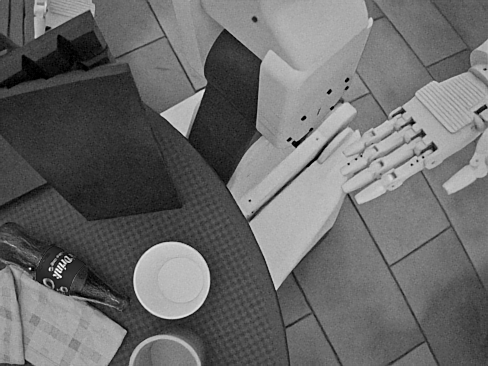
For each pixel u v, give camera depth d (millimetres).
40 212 513
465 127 308
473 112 310
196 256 434
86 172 389
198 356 380
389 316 1153
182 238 507
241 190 737
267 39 324
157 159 390
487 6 1549
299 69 327
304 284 1183
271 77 351
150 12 1476
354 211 1252
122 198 461
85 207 467
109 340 459
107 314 476
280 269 829
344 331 1141
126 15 1472
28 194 520
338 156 905
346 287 1181
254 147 570
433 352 1118
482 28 1503
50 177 385
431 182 1285
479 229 1237
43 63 291
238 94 481
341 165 899
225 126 562
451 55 1451
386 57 1430
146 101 1357
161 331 426
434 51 1449
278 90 360
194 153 541
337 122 834
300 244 845
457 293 1172
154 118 556
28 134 311
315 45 315
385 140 364
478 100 307
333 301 1168
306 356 1118
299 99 372
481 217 1249
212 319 477
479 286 1178
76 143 339
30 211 513
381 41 1452
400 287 1183
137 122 327
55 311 468
